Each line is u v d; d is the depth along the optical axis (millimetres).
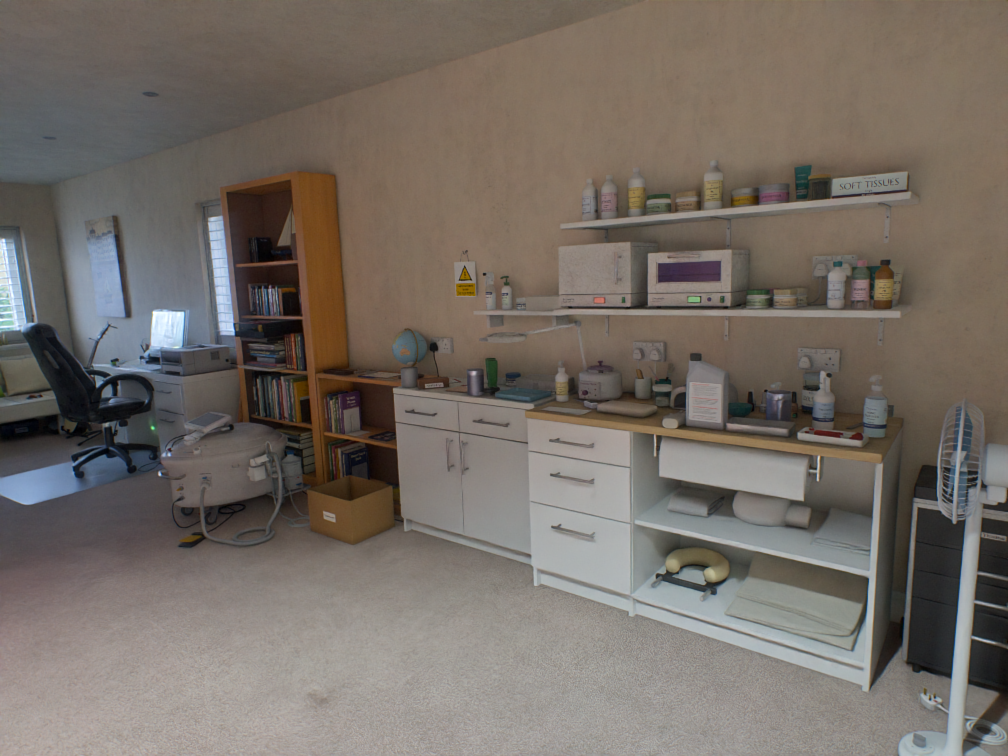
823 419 2198
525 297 3113
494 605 2695
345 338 4184
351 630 2545
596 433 2521
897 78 2216
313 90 3791
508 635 2468
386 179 3788
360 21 2800
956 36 2103
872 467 2399
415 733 1958
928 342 2276
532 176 3172
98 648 2486
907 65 2194
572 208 3063
